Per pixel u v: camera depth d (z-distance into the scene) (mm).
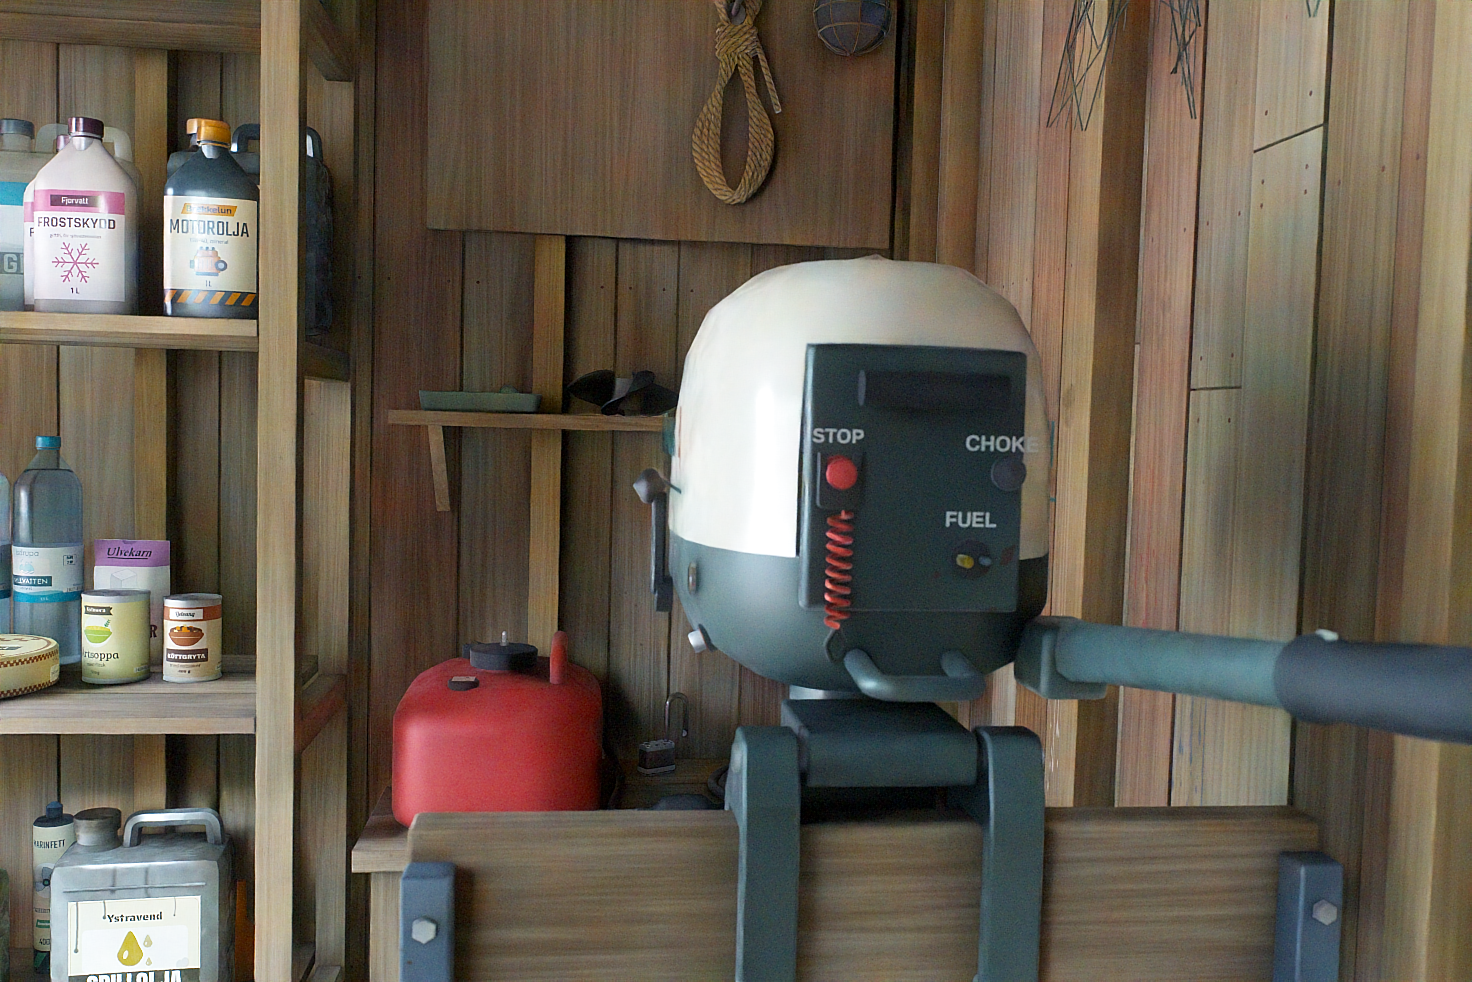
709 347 869
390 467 1983
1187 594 1271
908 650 786
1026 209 1753
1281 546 1098
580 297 2001
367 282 1962
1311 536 1058
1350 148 1015
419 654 2005
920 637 783
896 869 831
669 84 1937
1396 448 946
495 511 2006
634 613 2040
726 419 825
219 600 1740
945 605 774
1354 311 1005
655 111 1937
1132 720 1385
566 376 2006
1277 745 1098
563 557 2022
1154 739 1332
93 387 1926
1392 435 951
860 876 829
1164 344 1328
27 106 1891
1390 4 968
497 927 803
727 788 866
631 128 1934
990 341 796
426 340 1978
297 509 1532
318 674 1896
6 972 1674
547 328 1951
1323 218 1055
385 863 1553
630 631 2041
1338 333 1026
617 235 1941
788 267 860
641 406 1875
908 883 833
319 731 1714
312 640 1984
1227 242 1206
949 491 770
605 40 1922
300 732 1575
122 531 1943
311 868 2005
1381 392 969
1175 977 859
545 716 1602
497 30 1903
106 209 1529
